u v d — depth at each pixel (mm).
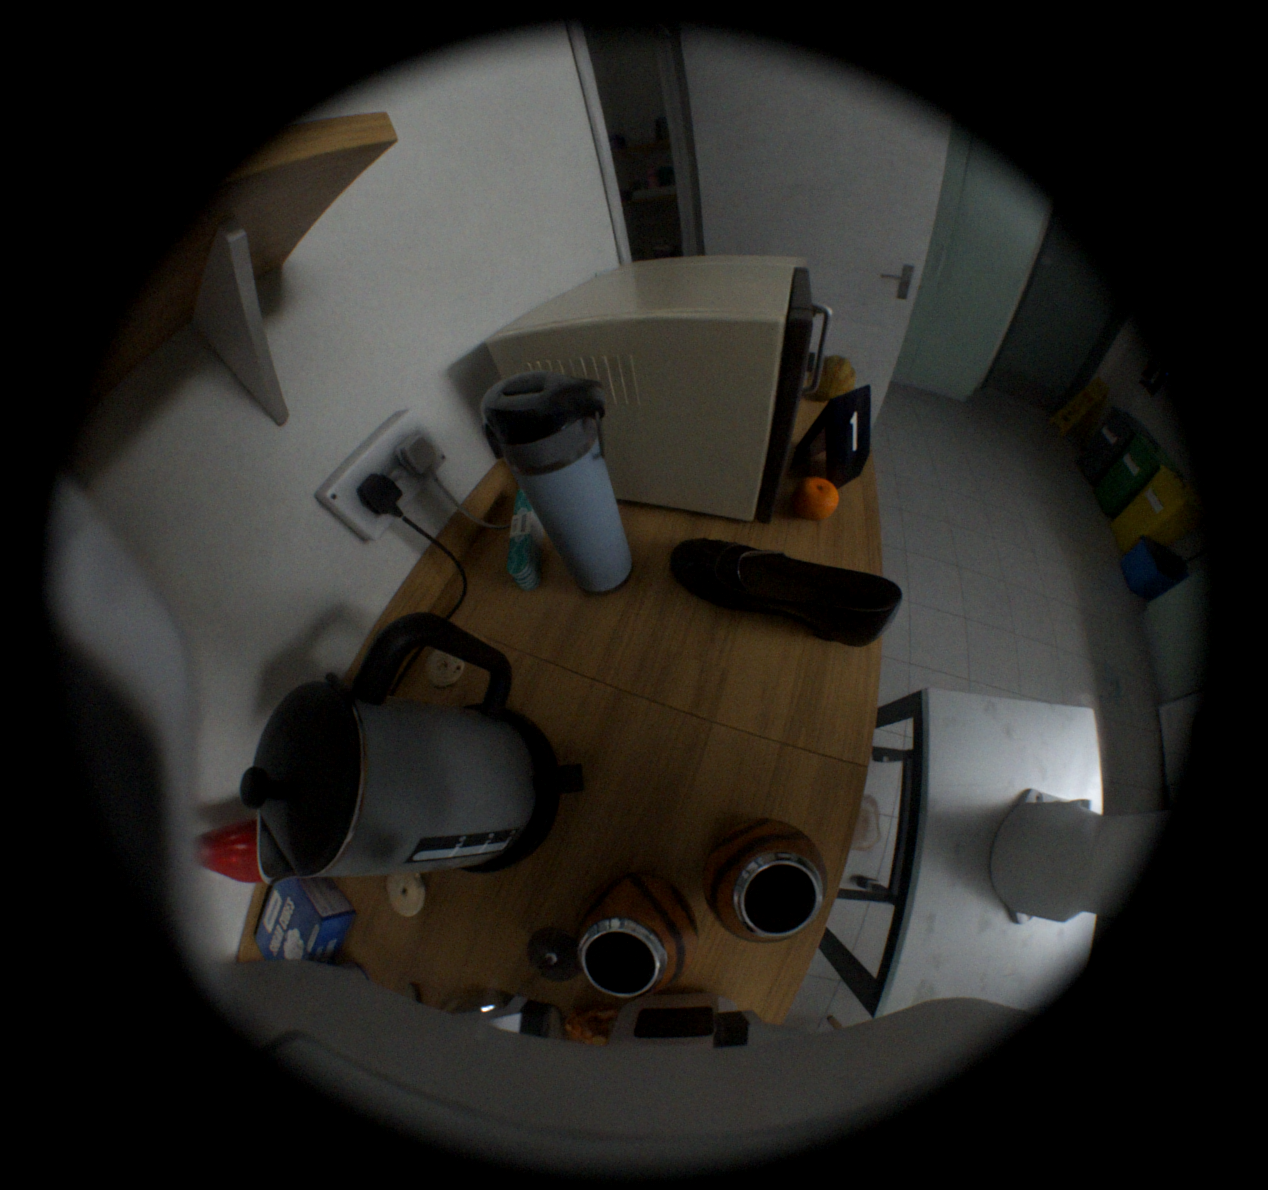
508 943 227
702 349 242
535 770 285
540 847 275
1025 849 189
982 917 193
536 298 454
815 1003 568
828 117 397
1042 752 262
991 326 1228
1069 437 1459
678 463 369
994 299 1074
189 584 170
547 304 339
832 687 301
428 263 272
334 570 316
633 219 1370
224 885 176
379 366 286
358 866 121
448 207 247
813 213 748
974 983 149
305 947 181
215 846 144
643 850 261
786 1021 554
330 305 205
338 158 58
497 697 293
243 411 177
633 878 216
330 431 266
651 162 1026
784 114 446
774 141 553
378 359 281
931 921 216
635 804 284
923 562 1255
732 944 204
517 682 369
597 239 514
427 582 436
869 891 615
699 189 846
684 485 397
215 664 200
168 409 115
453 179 226
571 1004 189
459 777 193
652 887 205
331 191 85
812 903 152
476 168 237
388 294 253
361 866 122
